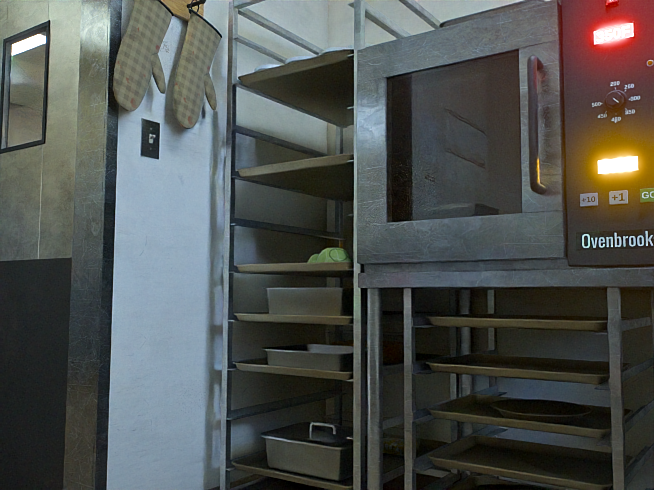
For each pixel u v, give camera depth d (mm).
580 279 1398
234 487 2046
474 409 1800
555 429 1485
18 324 2260
